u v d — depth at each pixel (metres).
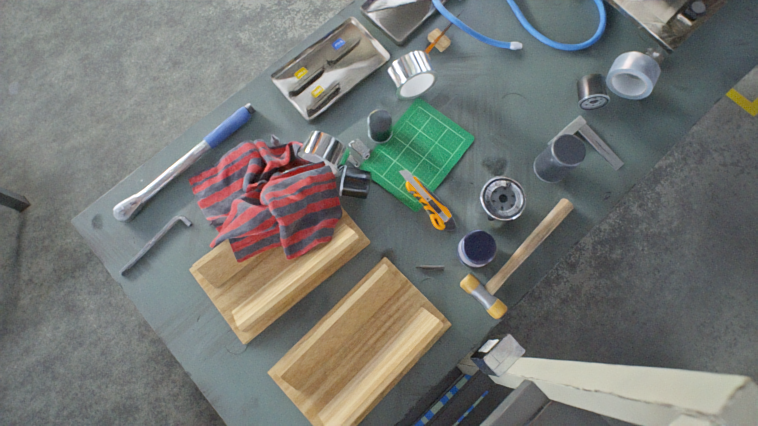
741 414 0.390
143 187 1.133
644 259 1.738
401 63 1.109
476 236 1.051
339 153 1.063
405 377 1.035
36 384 1.606
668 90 1.214
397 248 1.104
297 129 1.175
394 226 1.117
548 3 1.273
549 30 1.252
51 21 1.951
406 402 1.022
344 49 1.217
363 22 1.251
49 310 1.667
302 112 1.182
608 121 1.190
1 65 1.899
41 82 1.883
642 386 0.510
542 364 0.826
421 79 1.185
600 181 1.151
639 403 0.499
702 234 1.764
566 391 0.692
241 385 1.027
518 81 1.214
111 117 1.849
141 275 1.082
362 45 1.231
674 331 1.676
